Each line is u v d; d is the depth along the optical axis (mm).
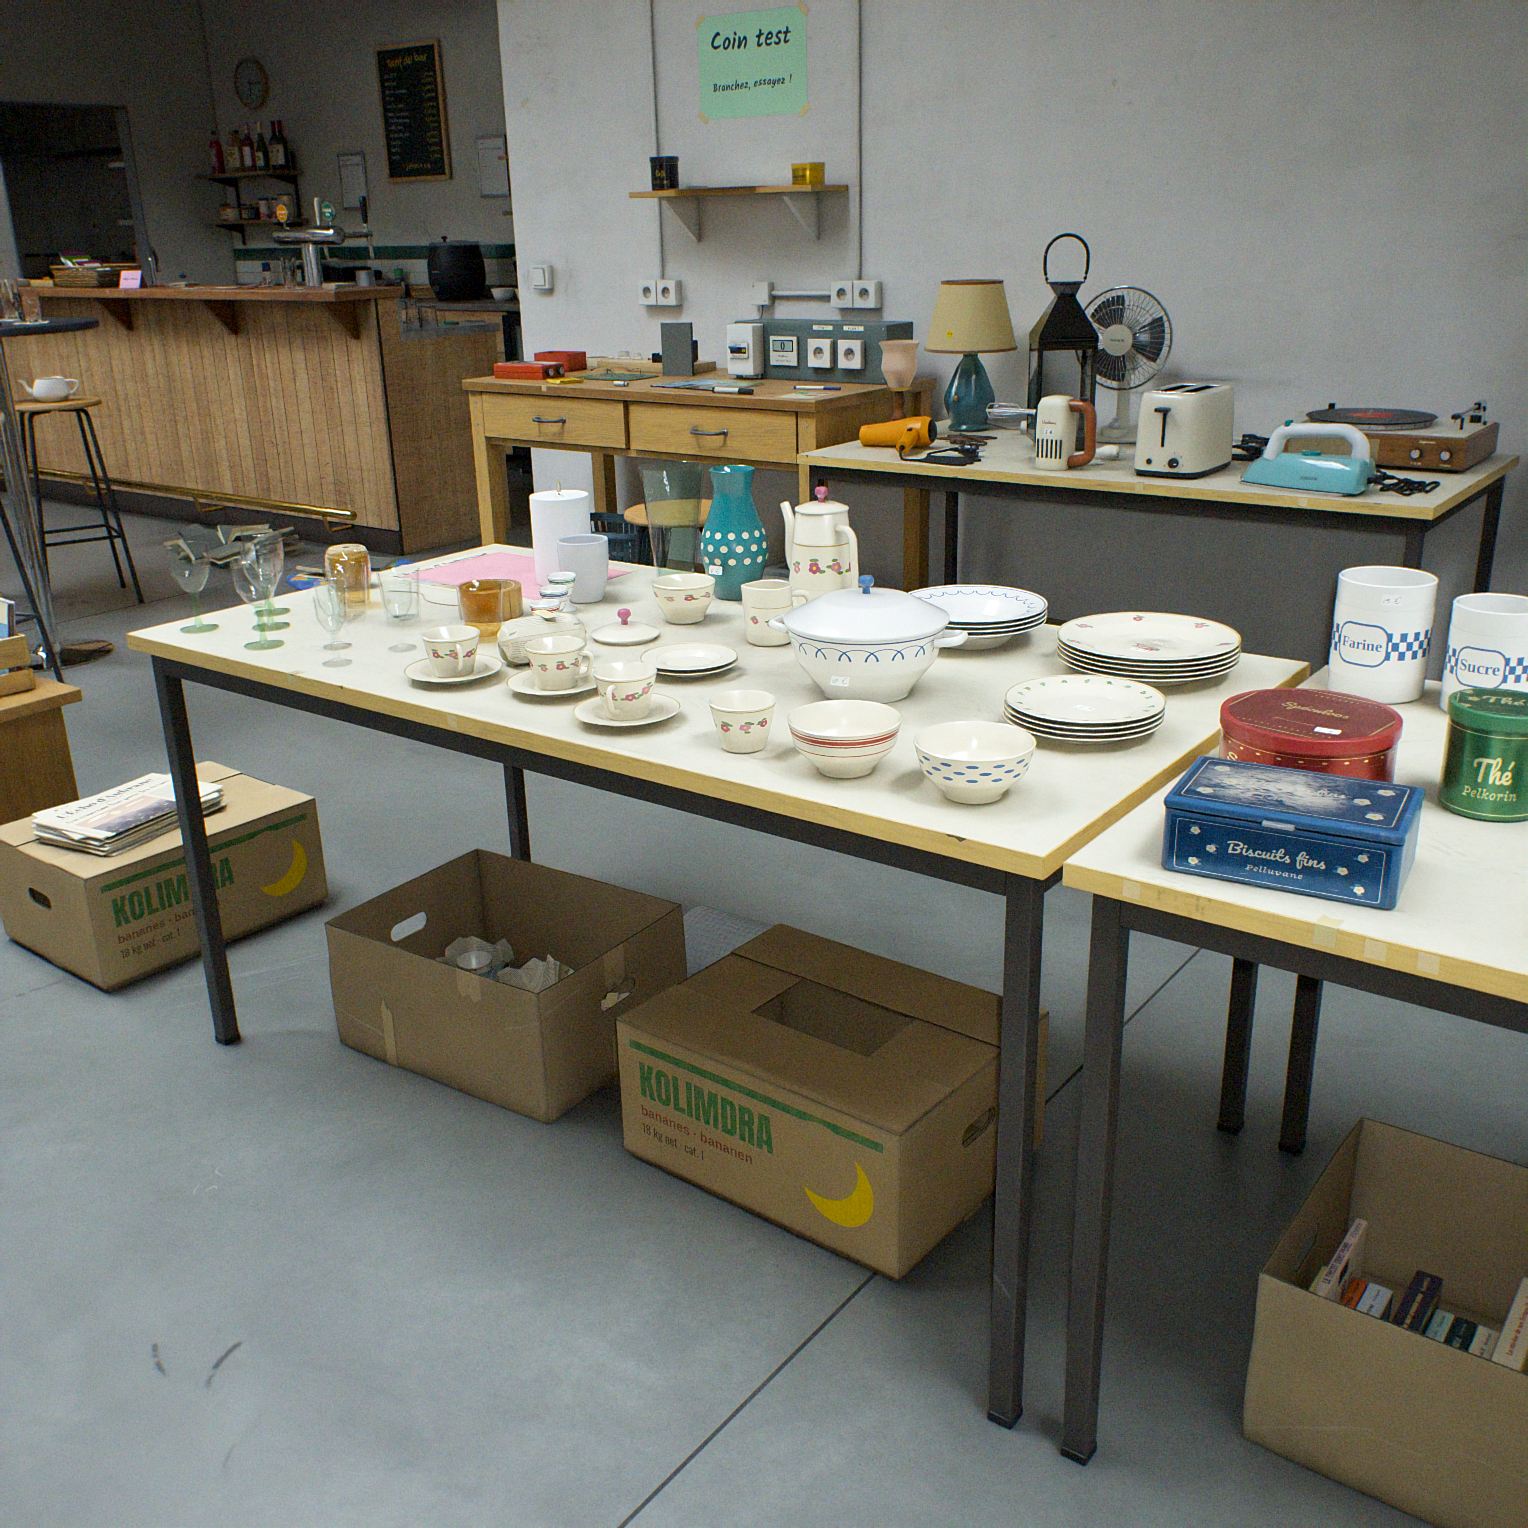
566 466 5658
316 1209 2177
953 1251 2053
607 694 1830
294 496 6793
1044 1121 2340
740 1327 1923
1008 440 4126
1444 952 1260
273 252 10140
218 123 10106
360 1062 2557
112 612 5646
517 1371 1859
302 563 6387
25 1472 1727
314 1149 2319
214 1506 1674
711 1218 2134
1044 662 2096
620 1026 2197
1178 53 3916
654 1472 1704
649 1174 2236
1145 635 2085
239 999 2778
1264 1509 1634
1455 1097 2373
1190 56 3901
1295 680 2022
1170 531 4306
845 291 4691
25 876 2882
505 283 8952
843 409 4261
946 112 4346
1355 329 3852
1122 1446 1722
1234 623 4271
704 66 4788
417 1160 2285
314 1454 1742
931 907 3070
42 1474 1724
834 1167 1995
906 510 4693
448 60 8723
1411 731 1785
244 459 6938
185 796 2461
